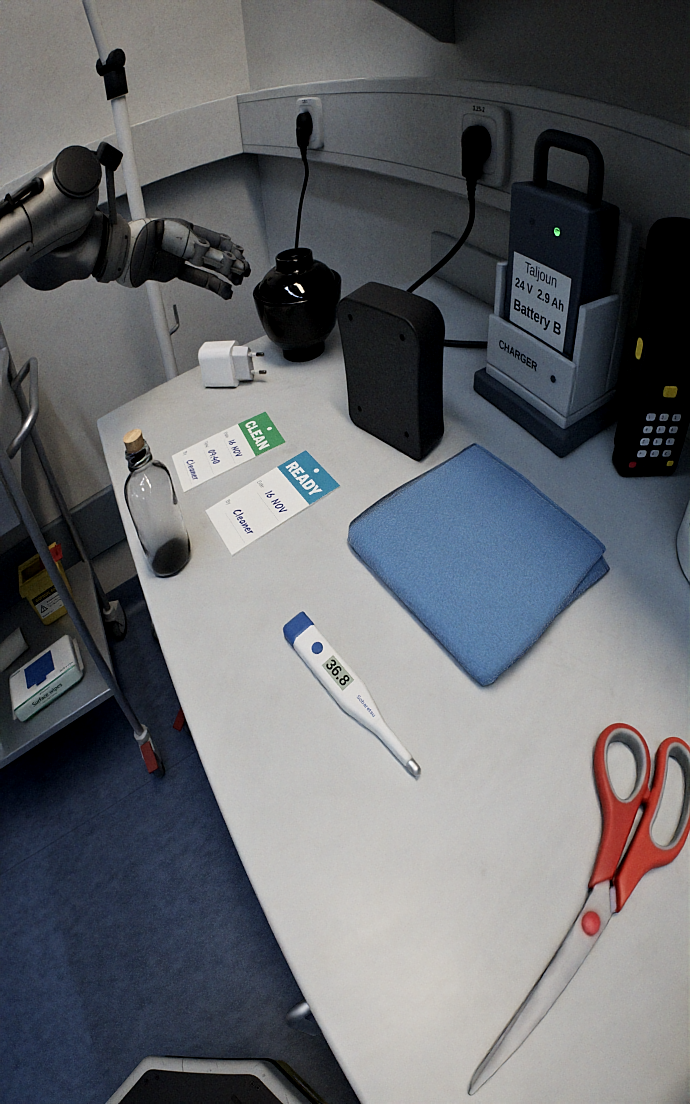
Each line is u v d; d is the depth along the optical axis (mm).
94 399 1222
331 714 314
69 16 676
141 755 1305
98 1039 852
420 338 377
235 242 1232
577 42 373
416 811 273
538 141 358
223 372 554
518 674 319
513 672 320
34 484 1221
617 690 302
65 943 986
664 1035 176
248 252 1269
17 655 1124
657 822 247
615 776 268
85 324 1107
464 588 344
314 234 1050
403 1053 197
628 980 199
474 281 673
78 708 1045
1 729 1014
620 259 377
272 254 1286
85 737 1343
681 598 340
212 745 306
